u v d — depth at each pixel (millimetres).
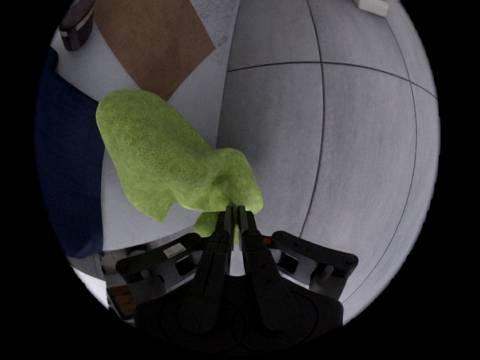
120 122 55
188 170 75
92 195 62
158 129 74
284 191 169
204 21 172
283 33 184
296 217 152
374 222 76
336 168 131
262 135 197
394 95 72
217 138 247
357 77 115
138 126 62
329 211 127
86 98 56
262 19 211
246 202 122
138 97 77
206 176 87
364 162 107
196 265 54
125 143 56
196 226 129
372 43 87
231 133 229
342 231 107
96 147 72
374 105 99
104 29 51
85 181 57
